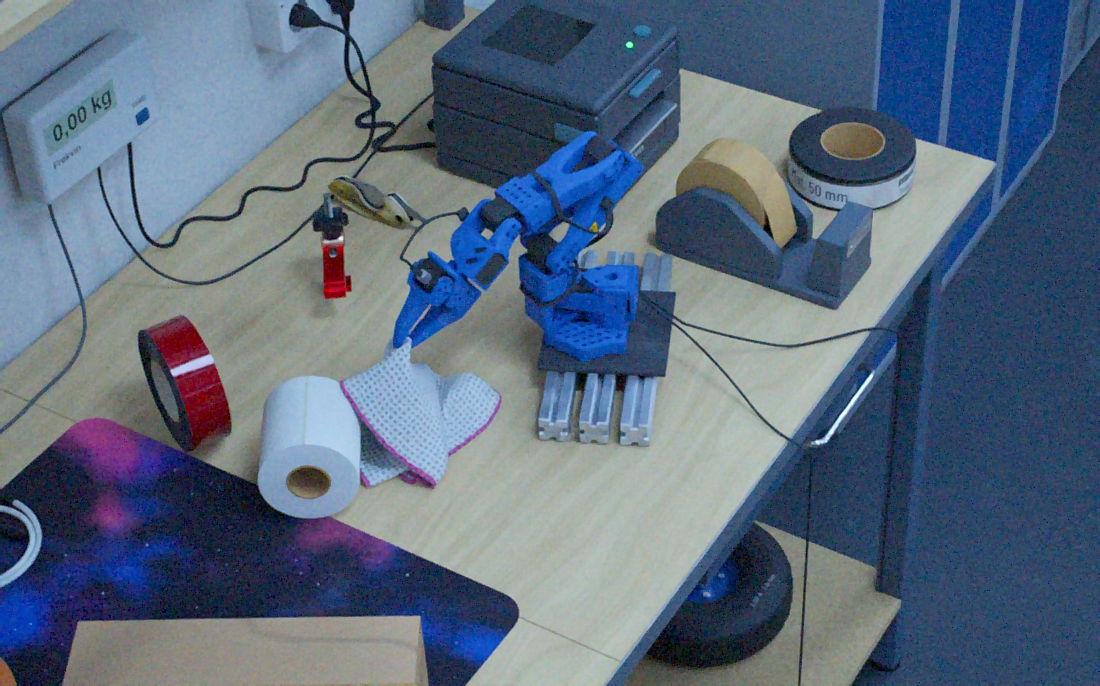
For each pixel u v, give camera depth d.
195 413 2.114
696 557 2.049
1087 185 3.952
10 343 2.323
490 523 2.095
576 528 2.085
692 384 2.242
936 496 3.341
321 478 2.105
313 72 2.669
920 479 2.849
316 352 2.307
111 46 2.258
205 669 1.819
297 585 2.040
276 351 2.311
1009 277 3.753
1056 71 3.852
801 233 2.392
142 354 2.197
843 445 3.439
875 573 3.002
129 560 2.075
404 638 1.839
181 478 2.161
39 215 2.298
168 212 2.498
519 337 2.313
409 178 2.548
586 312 2.236
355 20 2.715
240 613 2.015
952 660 3.082
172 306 2.378
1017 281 3.743
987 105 3.535
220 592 2.037
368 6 2.731
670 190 2.509
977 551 3.246
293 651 1.831
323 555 2.069
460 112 2.480
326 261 2.336
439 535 2.085
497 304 2.358
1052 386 3.528
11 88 2.196
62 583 2.054
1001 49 3.502
